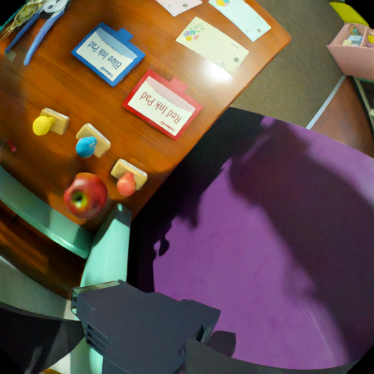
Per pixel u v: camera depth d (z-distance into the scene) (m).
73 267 0.331
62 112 0.255
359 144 1.455
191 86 0.274
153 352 0.063
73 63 0.225
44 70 0.216
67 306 0.275
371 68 0.695
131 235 0.575
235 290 0.181
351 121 1.329
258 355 0.113
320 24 0.898
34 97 0.232
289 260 0.154
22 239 0.277
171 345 0.071
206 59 0.258
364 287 0.081
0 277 0.196
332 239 0.129
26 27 0.148
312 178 0.180
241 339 0.137
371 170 0.119
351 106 1.263
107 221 0.320
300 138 0.222
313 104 1.223
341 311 0.086
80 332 0.070
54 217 0.303
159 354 0.062
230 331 0.152
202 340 0.095
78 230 0.329
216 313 0.115
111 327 0.072
